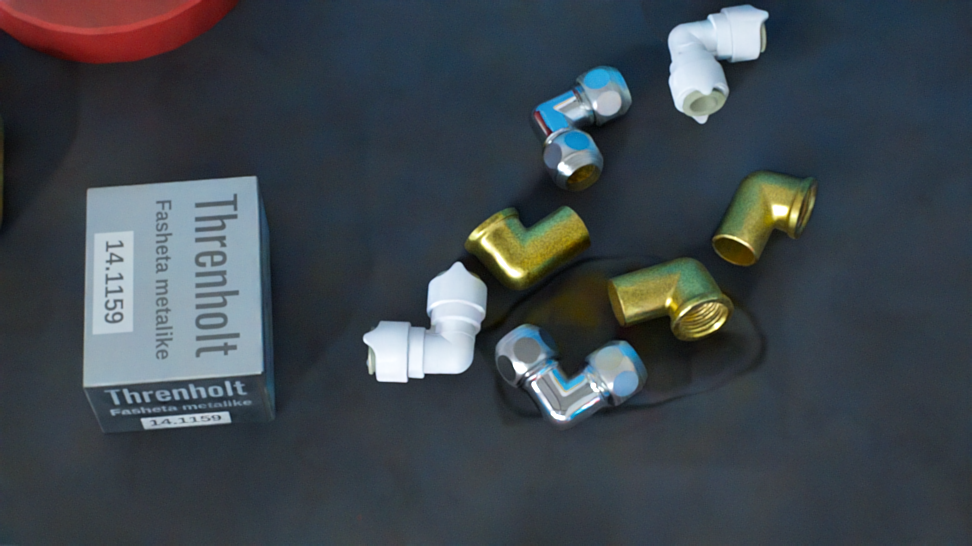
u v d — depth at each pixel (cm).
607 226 80.1
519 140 82.2
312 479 74.6
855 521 73.8
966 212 80.5
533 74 83.8
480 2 85.7
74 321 77.9
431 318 76.3
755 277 78.9
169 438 75.4
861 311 78.2
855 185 81.1
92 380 71.7
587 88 80.7
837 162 81.7
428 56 84.3
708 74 80.9
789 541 73.4
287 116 82.8
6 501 74.2
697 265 76.9
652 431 75.6
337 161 81.7
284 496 74.3
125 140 82.2
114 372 71.8
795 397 76.3
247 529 73.6
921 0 85.8
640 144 82.1
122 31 82.2
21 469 74.8
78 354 77.2
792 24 85.1
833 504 74.1
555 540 73.4
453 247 79.6
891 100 83.2
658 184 81.1
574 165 78.9
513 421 75.8
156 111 82.9
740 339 77.6
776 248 79.6
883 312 78.2
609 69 81.1
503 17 85.3
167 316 73.0
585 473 74.7
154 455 75.1
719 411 76.0
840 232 80.0
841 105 83.1
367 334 74.8
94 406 73.1
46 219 80.3
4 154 81.8
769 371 76.9
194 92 83.4
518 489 74.4
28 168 81.5
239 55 84.3
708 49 82.7
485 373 76.8
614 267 79.2
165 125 82.5
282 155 81.8
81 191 80.9
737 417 75.9
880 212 80.5
